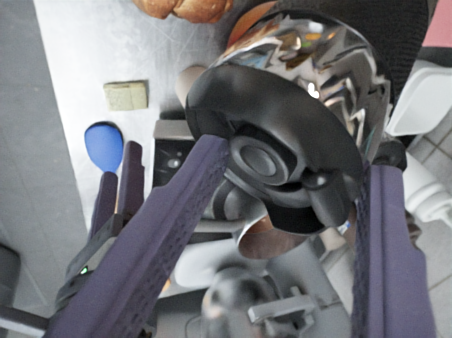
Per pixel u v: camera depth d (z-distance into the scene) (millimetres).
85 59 353
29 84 1163
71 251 1993
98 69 366
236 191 507
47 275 2103
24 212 1622
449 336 589
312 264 755
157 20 347
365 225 87
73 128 412
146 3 285
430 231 612
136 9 332
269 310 569
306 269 740
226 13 365
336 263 898
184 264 708
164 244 83
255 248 573
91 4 316
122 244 81
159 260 82
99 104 398
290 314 717
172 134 408
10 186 1473
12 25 1012
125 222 215
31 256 1902
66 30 326
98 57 356
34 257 1919
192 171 101
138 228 84
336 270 901
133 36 351
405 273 71
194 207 97
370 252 76
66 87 369
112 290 71
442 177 581
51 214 1694
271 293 655
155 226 84
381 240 78
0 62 1079
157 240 82
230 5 326
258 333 566
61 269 2104
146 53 370
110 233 193
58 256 1988
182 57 388
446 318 592
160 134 401
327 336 640
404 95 468
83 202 518
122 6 326
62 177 1532
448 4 245
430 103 533
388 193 89
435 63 542
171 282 849
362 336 65
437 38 268
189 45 379
